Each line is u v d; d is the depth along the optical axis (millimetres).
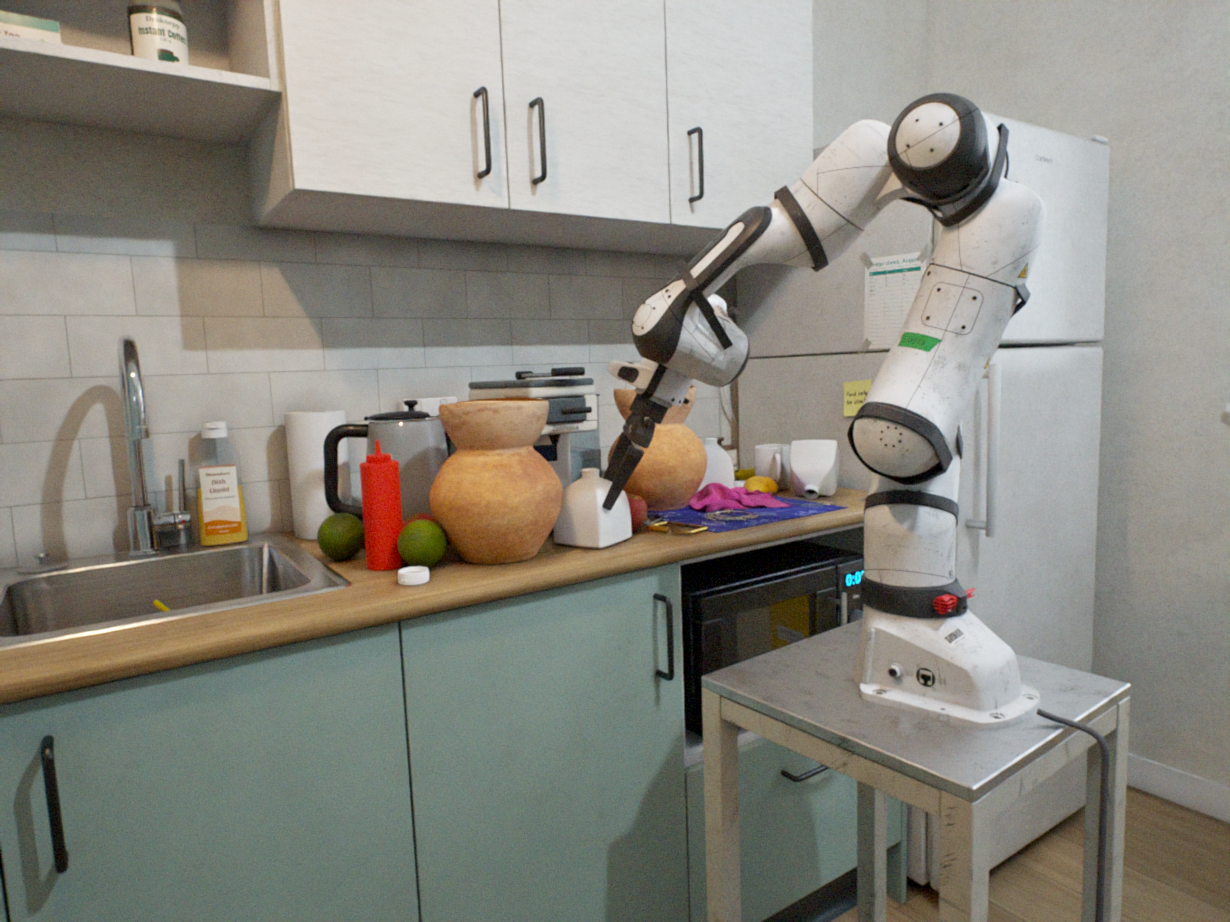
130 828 865
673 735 1301
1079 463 1829
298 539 1401
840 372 1762
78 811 837
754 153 1636
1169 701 2051
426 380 1609
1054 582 1805
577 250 1785
